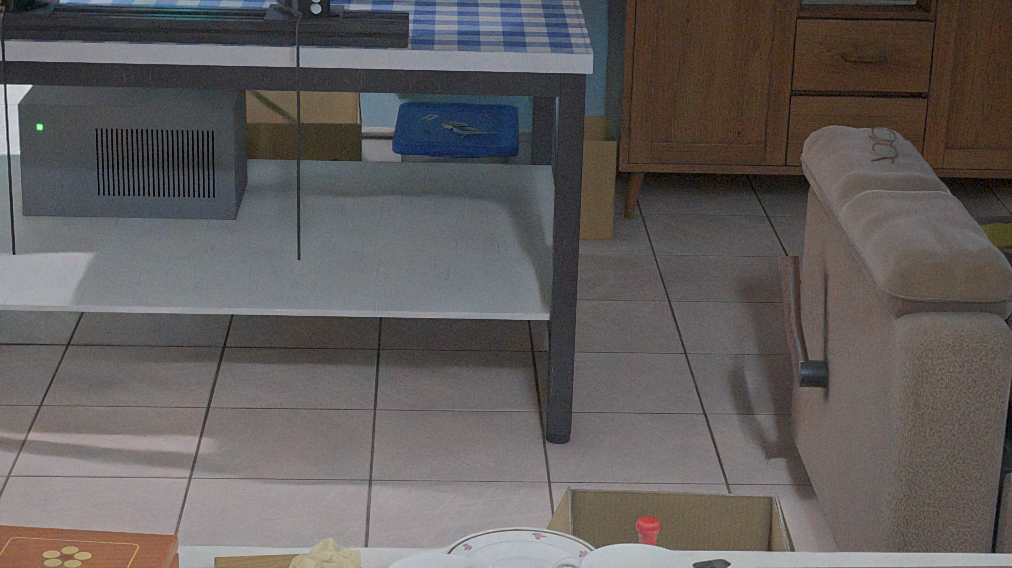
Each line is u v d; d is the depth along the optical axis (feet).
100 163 13.596
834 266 10.701
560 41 11.802
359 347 13.740
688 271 15.390
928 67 16.111
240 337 13.849
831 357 10.743
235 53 11.479
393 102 17.587
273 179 14.651
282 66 11.512
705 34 15.982
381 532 11.172
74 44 11.441
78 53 11.458
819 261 11.104
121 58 11.473
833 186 10.613
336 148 16.101
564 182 11.806
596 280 15.140
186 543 10.984
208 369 13.299
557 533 5.667
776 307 14.706
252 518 11.287
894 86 16.152
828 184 10.704
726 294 14.935
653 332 14.163
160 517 11.268
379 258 13.093
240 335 13.883
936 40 16.042
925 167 10.722
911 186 10.447
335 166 15.002
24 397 12.780
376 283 12.648
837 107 16.192
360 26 11.485
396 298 12.406
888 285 9.344
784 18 15.942
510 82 11.605
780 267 10.903
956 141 16.340
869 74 16.113
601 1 17.362
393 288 12.571
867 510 9.833
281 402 12.823
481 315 12.218
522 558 5.594
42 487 11.582
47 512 11.287
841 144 11.029
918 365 9.178
